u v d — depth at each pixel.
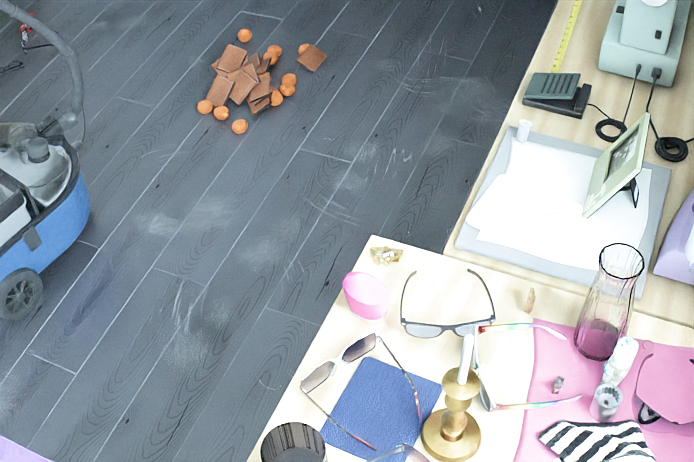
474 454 1.219
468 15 3.258
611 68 1.821
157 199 2.694
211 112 2.954
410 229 2.561
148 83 3.082
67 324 2.390
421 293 1.413
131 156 2.831
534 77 1.795
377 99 2.952
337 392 1.299
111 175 2.777
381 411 1.270
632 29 1.730
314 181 2.710
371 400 1.283
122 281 2.484
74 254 2.561
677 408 1.244
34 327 2.387
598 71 1.844
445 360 1.327
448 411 1.181
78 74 2.430
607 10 1.996
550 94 1.736
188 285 2.463
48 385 2.257
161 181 2.746
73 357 2.315
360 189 2.677
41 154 2.309
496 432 1.240
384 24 3.241
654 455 1.196
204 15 3.348
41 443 2.140
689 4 1.867
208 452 2.112
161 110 2.977
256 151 2.812
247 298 2.423
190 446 2.125
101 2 3.470
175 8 3.396
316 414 1.276
